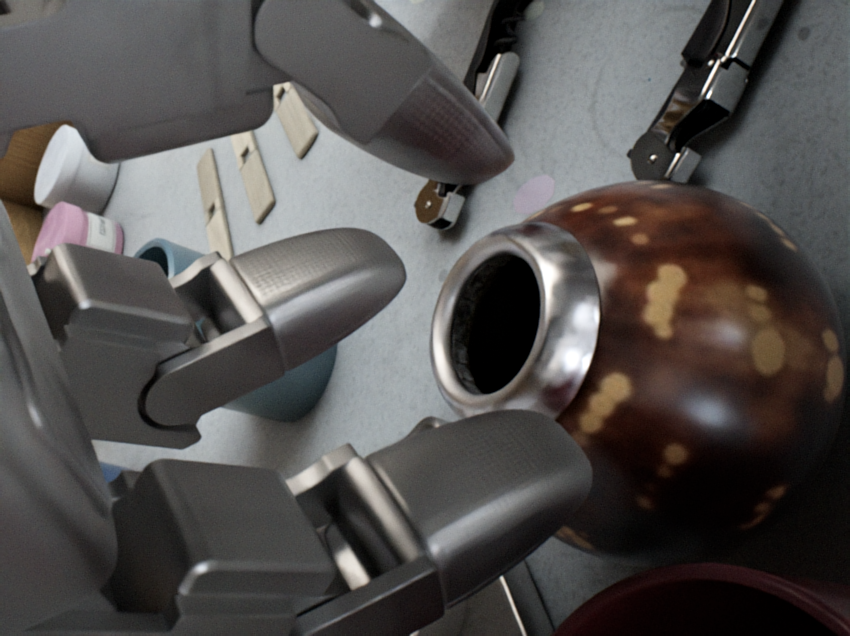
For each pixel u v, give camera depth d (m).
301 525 0.128
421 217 0.369
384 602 0.124
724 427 0.176
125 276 0.174
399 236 0.400
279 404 0.410
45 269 0.177
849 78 0.231
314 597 0.124
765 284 0.183
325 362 0.409
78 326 0.163
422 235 0.385
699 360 0.178
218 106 0.112
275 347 0.175
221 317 0.190
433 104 0.123
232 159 0.582
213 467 0.132
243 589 0.118
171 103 0.110
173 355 0.172
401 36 0.118
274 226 0.504
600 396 0.184
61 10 0.101
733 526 0.182
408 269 0.386
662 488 0.182
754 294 0.181
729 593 0.144
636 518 0.187
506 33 0.367
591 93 0.322
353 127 0.120
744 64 0.261
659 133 0.273
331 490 0.145
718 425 0.176
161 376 0.170
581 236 0.200
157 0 0.103
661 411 0.179
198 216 0.599
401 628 0.129
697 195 0.205
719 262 0.186
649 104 0.296
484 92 0.358
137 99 0.109
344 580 0.131
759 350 0.177
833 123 0.232
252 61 0.115
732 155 0.260
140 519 0.127
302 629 0.123
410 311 0.376
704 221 0.195
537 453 0.135
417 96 0.122
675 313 0.182
